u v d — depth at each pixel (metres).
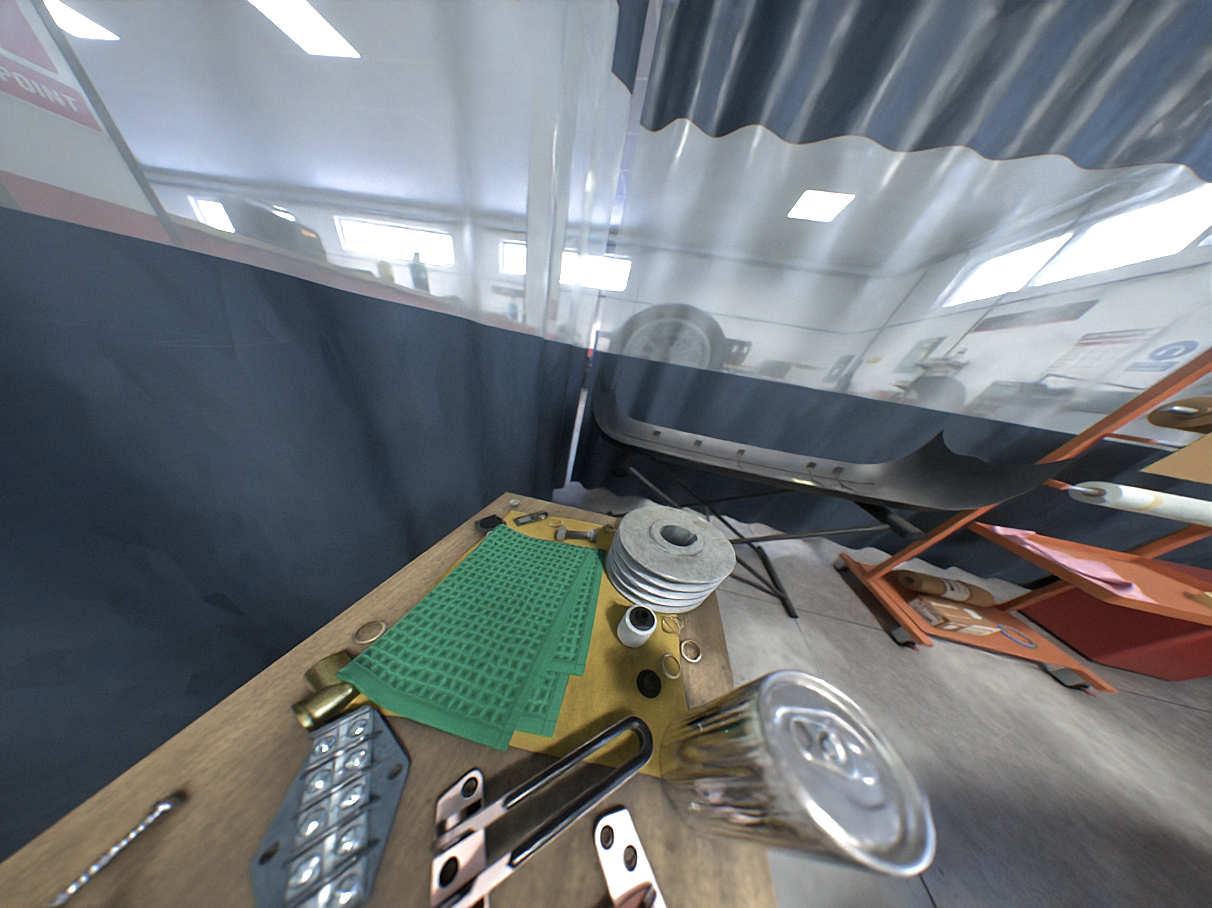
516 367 0.669
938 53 0.608
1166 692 1.007
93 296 0.177
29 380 0.173
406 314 0.371
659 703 0.199
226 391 0.238
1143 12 0.536
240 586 0.314
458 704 0.176
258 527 0.309
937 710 0.806
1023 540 0.899
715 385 1.089
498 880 0.114
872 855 0.078
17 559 0.175
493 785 0.150
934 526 1.259
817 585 1.247
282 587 0.360
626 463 0.838
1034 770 0.704
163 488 0.239
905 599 1.120
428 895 0.118
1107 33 0.560
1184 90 0.577
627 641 0.226
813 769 0.094
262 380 0.250
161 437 0.227
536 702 0.186
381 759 0.148
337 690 0.163
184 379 0.220
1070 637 1.140
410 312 0.373
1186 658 0.968
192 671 0.274
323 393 0.296
